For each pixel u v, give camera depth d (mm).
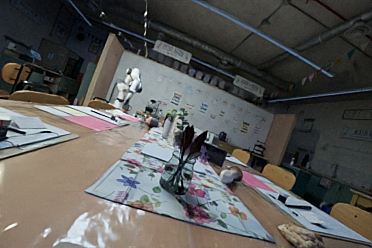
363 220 642
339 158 4216
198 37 4497
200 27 3976
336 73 3556
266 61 4348
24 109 432
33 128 317
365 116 3916
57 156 261
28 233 119
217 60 5541
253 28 2896
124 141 542
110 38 2975
